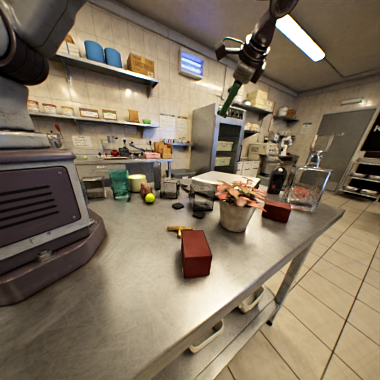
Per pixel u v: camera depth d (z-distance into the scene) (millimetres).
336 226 2052
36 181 185
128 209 472
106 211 452
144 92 2075
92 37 1617
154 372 158
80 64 1569
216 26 1898
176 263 270
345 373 705
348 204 2904
